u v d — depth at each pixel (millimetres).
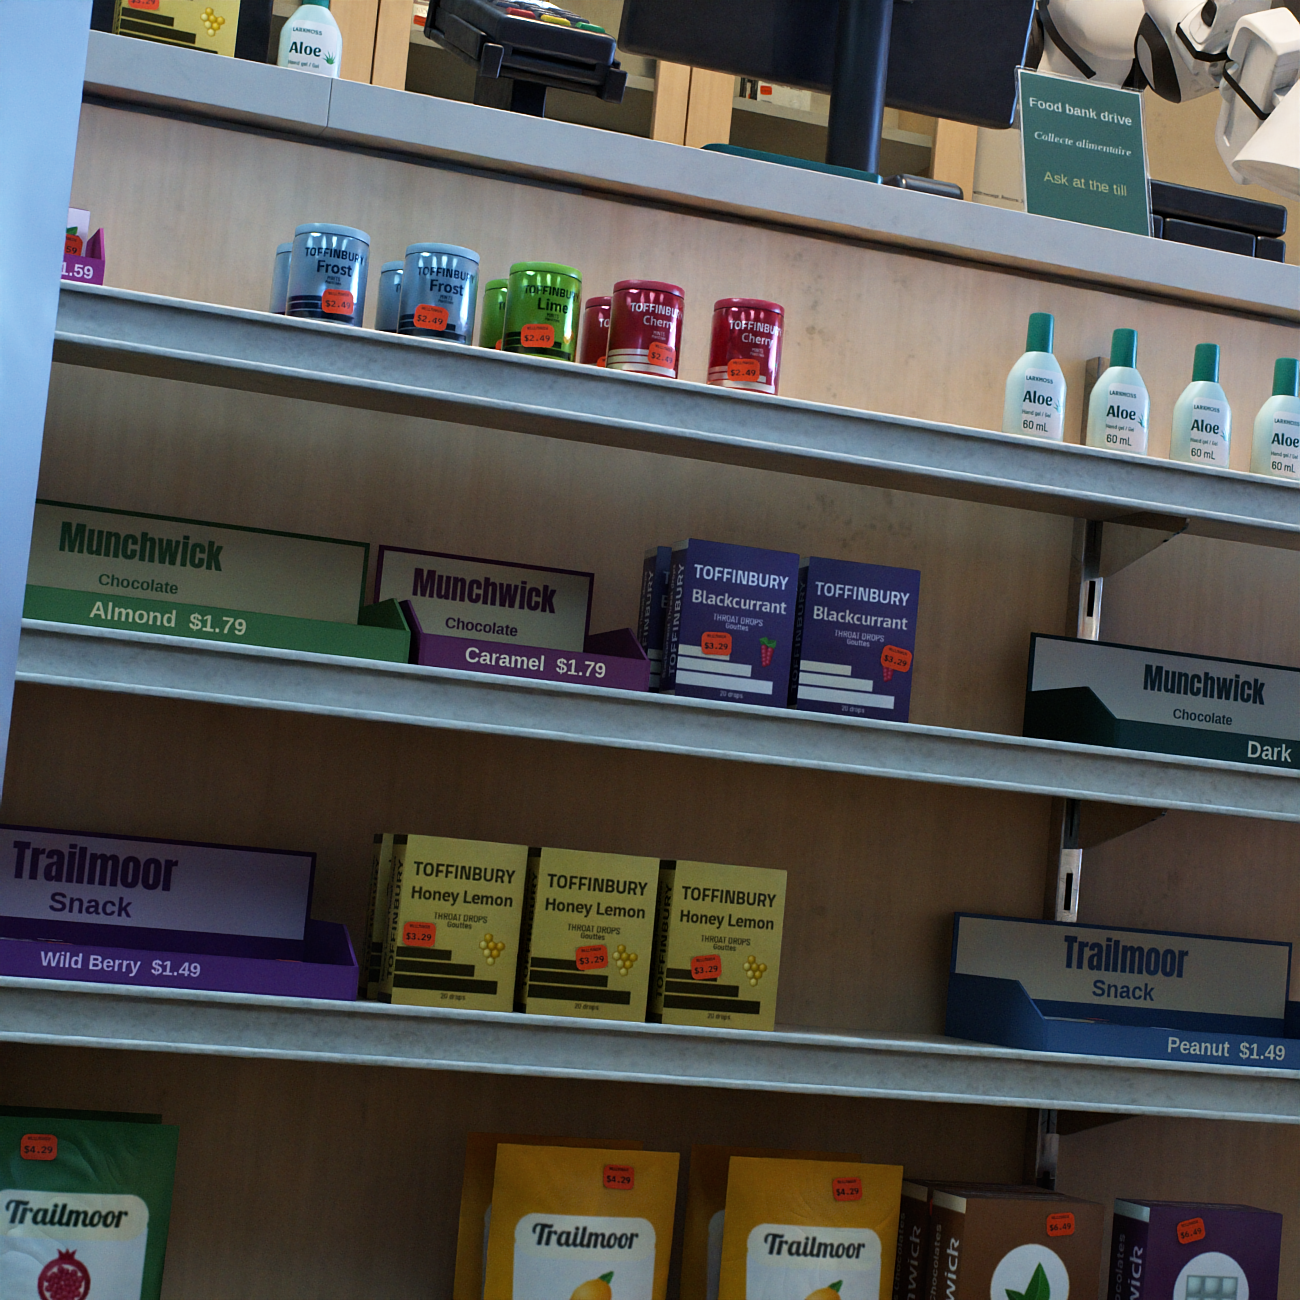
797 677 1574
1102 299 1818
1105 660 1763
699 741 1528
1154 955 1778
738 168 1709
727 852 1698
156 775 1573
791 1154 1626
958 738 1587
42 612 1404
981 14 2135
